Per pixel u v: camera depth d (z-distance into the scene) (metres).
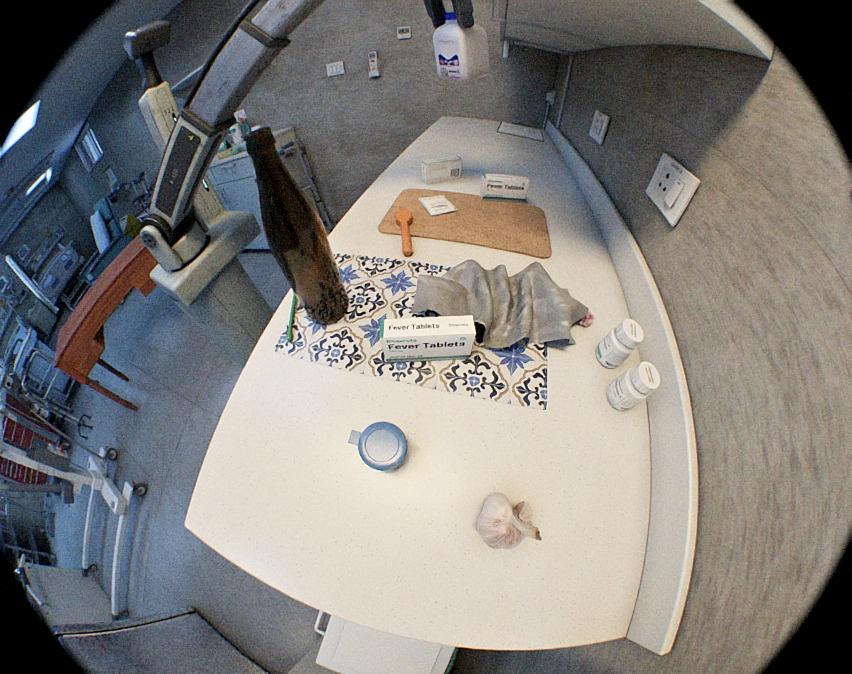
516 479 0.251
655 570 0.154
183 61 0.619
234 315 0.744
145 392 1.248
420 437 0.279
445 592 0.193
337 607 0.181
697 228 0.206
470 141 0.803
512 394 0.301
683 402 0.211
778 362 0.092
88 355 0.746
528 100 0.961
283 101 1.126
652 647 0.084
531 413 0.288
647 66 0.189
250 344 0.866
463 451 0.270
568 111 0.694
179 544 0.787
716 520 0.118
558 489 0.241
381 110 1.188
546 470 0.253
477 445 0.273
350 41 0.783
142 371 1.338
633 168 0.347
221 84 0.210
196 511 0.220
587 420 0.279
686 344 0.235
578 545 0.206
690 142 0.175
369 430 0.246
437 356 0.315
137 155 1.292
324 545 0.218
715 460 0.150
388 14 0.631
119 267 0.838
